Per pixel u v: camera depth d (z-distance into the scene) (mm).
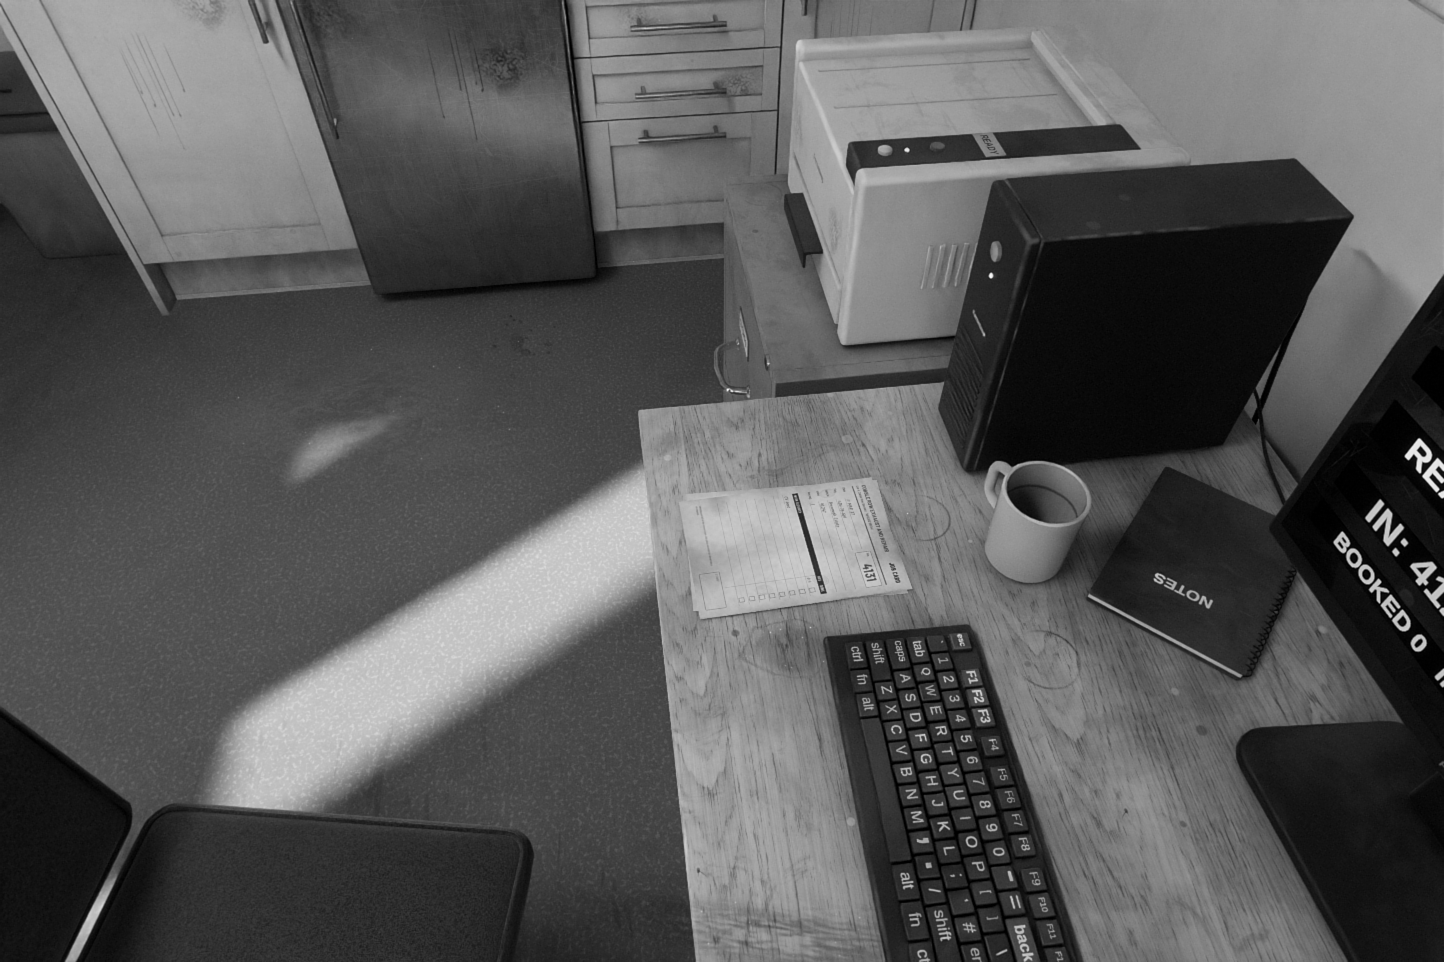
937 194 1035
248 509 1930
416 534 1890
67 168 2304
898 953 693
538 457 2032
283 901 975
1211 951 708
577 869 1458
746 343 1367
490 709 1637
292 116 2018
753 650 878
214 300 2382
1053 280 836
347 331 2305
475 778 1554
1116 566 931
